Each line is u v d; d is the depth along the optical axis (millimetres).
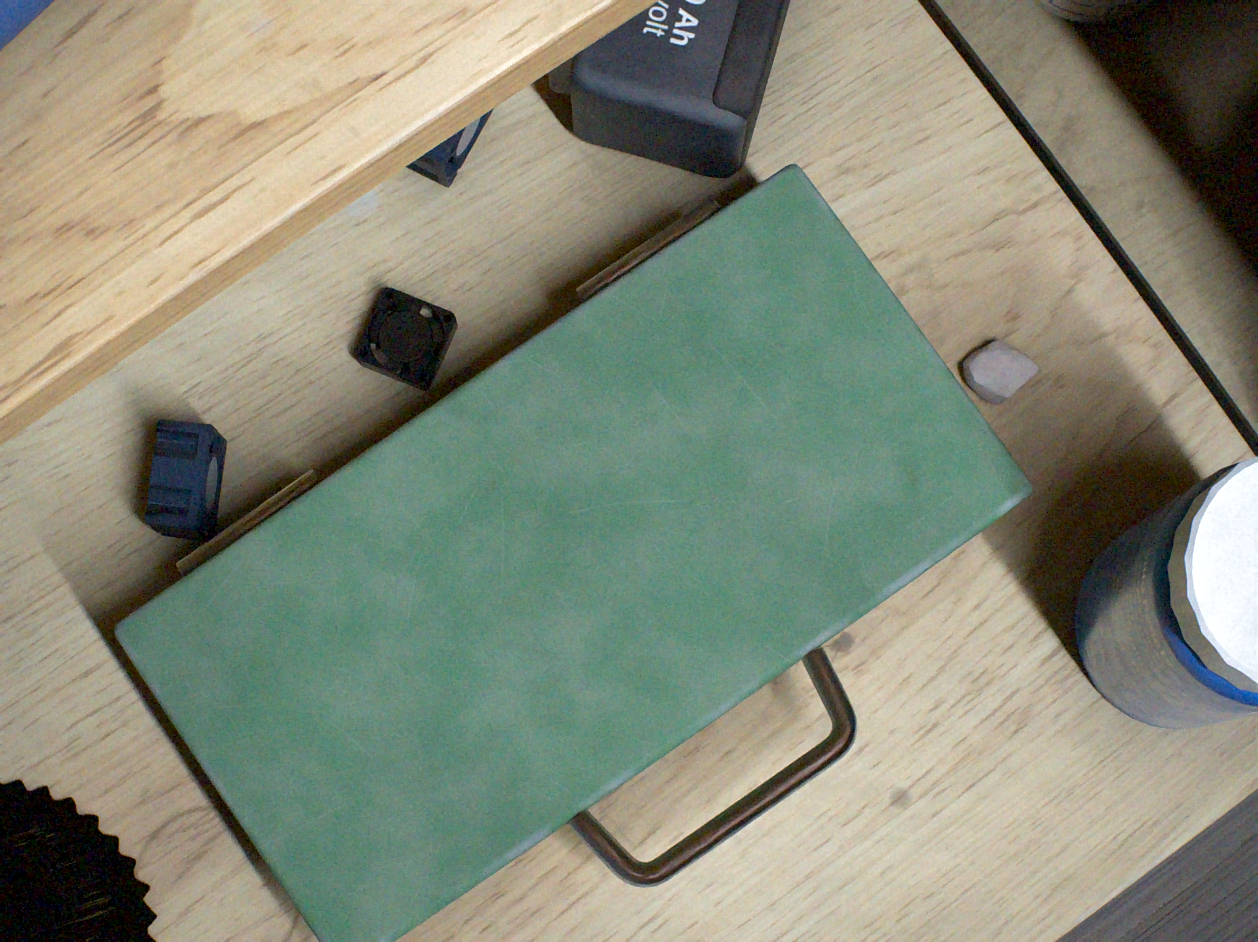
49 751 887
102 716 889
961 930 878
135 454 905
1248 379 1278
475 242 918
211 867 880
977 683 892
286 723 814
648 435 830
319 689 816
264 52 493
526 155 924
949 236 919
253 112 491
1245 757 888
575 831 813
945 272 917
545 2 494
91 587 897
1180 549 726
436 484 828
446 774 812
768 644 819
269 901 879
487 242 918
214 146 489
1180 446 907
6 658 892
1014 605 897
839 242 841
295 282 916
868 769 887
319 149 489
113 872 879
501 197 921
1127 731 889
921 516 826
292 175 488
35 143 490
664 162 912
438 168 895
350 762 812
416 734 814
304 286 915
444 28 493
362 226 919
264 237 489
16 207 487
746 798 814
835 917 878
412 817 810
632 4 504
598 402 832
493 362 911
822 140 925
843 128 926
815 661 820
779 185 845
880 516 826
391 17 494
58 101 491
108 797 884
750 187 922
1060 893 880
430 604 821
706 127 854
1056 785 886
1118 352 912
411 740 814
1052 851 882
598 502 827
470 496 827
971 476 829
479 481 828
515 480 828
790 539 825
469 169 923
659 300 838
